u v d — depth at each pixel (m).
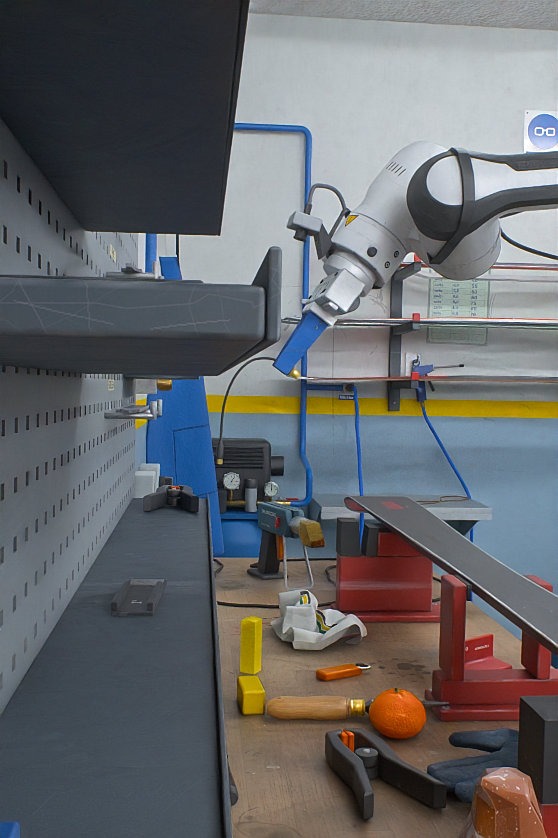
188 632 0.724
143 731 0.516
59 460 0.750
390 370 3.209
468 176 0.968
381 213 1.083
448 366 3.204
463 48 3.214
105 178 0.656
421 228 1.012
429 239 1.031
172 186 0.678
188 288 0.186
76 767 0.466
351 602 1.556
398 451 3.244
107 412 1.093
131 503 1.500
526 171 0.975
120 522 1.292
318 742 1.013
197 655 0.663
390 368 3.208
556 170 0.973
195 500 1.390
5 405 0.539
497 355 3.263
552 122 3.247
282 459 3.047
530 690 1.109
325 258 1.168
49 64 0.423
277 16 3.153
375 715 1.022
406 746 1.006
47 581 0.700
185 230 0.870
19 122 0.519
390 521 1.543
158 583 0.846
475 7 3.059
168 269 2.323
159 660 0.649
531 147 3.243
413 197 0.999
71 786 0.444
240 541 2.874
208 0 0.350
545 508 3.299
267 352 3.190
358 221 1.086
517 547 3.295
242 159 3.159
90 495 0.967
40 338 0.192
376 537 1.551
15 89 0.460
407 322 2.971
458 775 0.883
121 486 1.348
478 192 0.970
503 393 3.270
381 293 3.218
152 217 0.806
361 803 0.838
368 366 3.223
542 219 3.261
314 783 0.908
